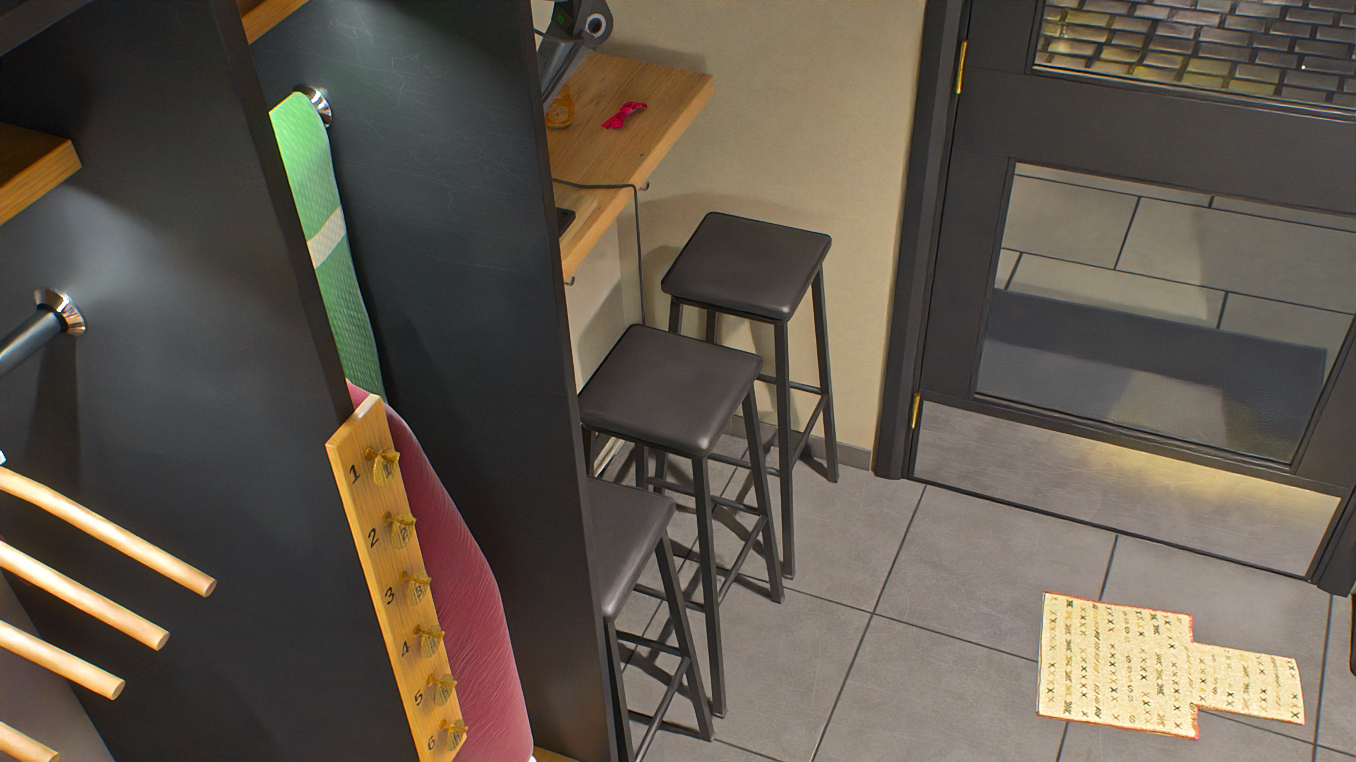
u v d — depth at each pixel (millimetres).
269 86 1500
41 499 1195
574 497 1784
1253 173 2505
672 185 3031
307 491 1287
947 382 3102
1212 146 2500
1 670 1711
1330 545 3004
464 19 1337
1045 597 3077
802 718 2859
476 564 1518
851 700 2890
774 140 2848
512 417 1722
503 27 1325
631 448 3468
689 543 3226
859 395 3236
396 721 1542
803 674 2941
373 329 1711
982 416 3129
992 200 2742
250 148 1001
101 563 1553
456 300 1614
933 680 2923
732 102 2826
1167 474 3039
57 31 999
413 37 1377
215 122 997
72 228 1150
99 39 987
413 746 1569
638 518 2245
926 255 2882
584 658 2045
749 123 2844
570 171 2441
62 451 1412
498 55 1349
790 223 2975
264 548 1391
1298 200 2508
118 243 1139
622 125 2531
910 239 2861
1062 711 2852
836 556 3186
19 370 1336
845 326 3110
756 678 2936
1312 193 2490
